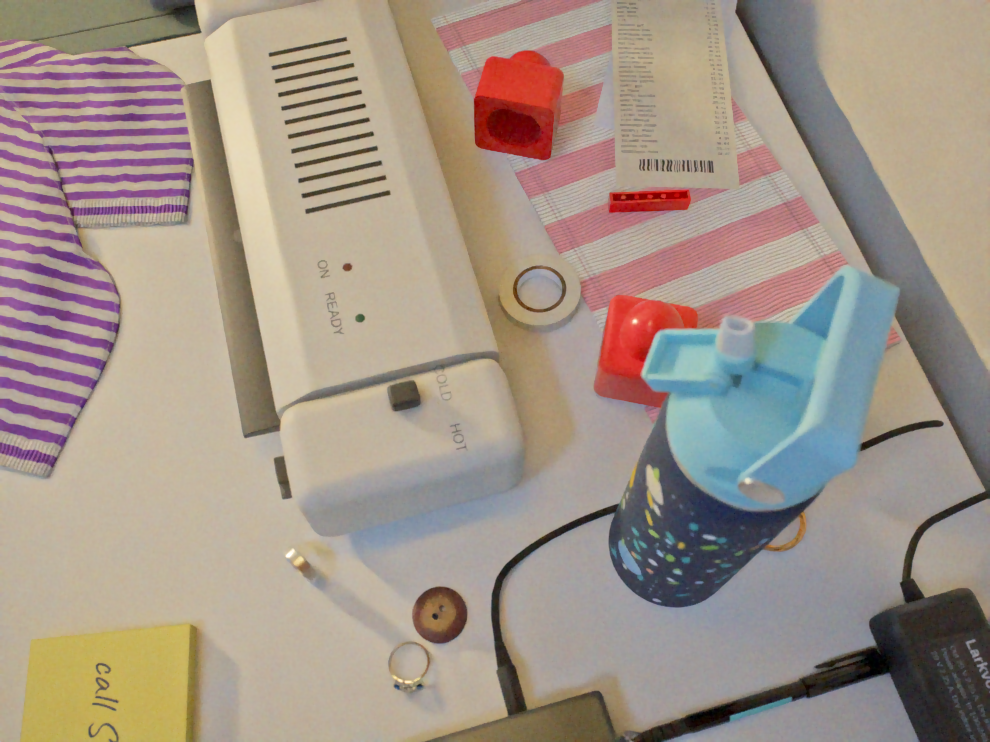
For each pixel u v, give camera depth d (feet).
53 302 1.730
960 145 1.663
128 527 1.558
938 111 1.699
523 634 1.487
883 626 1.431
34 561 1.534
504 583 1.521
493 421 1.401
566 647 1.479
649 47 1.994
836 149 2.071
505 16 2.035
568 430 1.635
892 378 1.680
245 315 1.618
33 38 2.186
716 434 0.943
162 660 1.436
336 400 1.420
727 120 1.911
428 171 1.610
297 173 1.592
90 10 2.224
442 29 2.018
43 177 1.844
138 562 1.534
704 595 1.427
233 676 1.458
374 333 1.463
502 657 1.436
